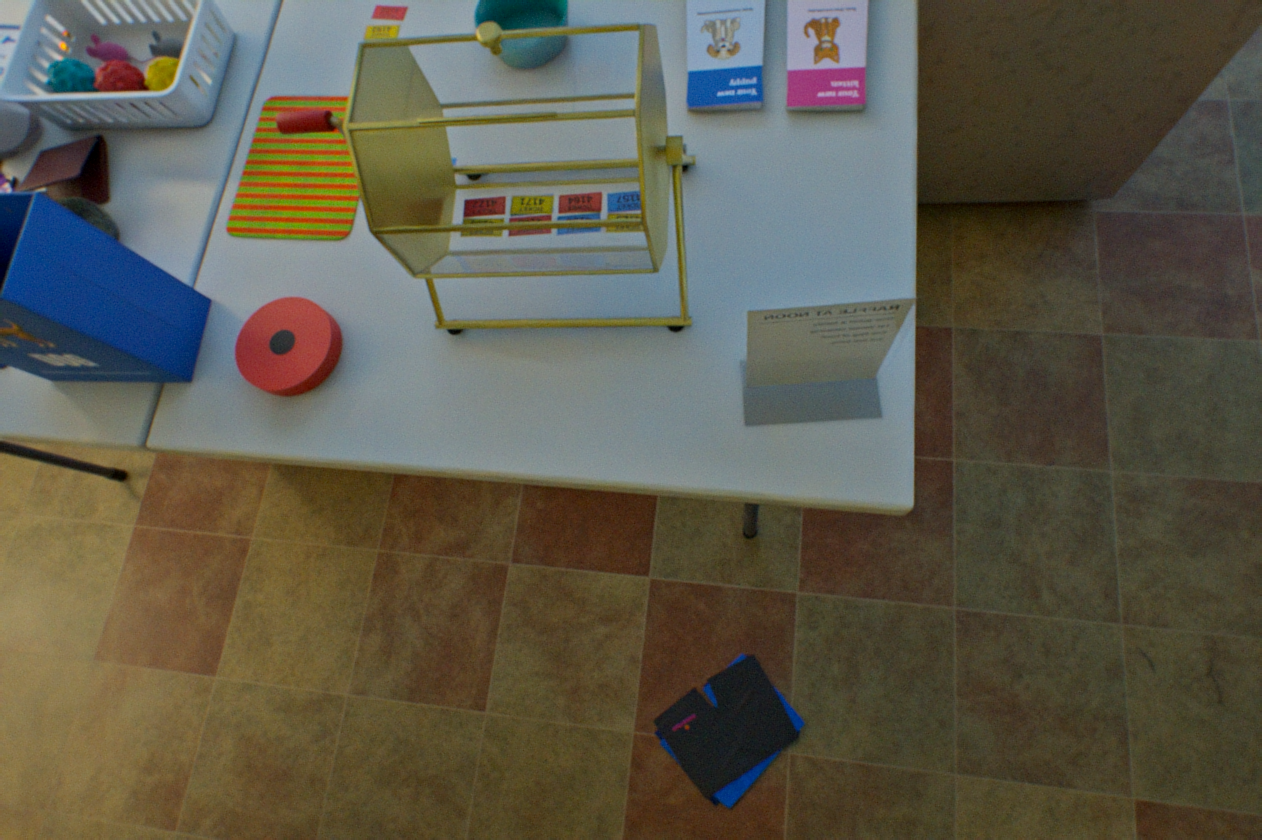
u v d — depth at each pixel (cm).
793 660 141.1
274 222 94.3
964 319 156.7
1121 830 126.8
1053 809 128.9
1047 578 139.9
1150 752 129.7
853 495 75.7
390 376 86.1
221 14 101.1
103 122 100.4
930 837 129.9
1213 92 165.1
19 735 155.1
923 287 159.9
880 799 132.6
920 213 165.1
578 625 147.9
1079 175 148.9
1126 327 152.1
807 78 89.7
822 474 76.8
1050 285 156.6
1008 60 120.4
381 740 146.0
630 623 146.8
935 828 130.2
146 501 167.4
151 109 96.8
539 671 146.2
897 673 138.3
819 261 83.8
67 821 148.7
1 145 100.8
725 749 137.4
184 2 108.0
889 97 89.0
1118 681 133.5
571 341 84.6
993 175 150.3
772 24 94.2
